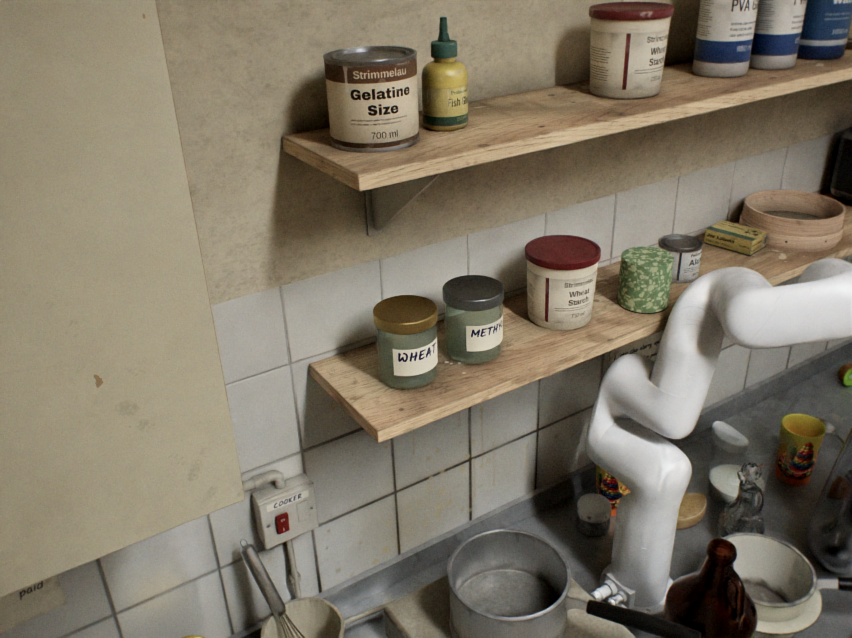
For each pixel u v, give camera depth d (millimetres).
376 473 1282
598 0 1157
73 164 575
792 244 1400
